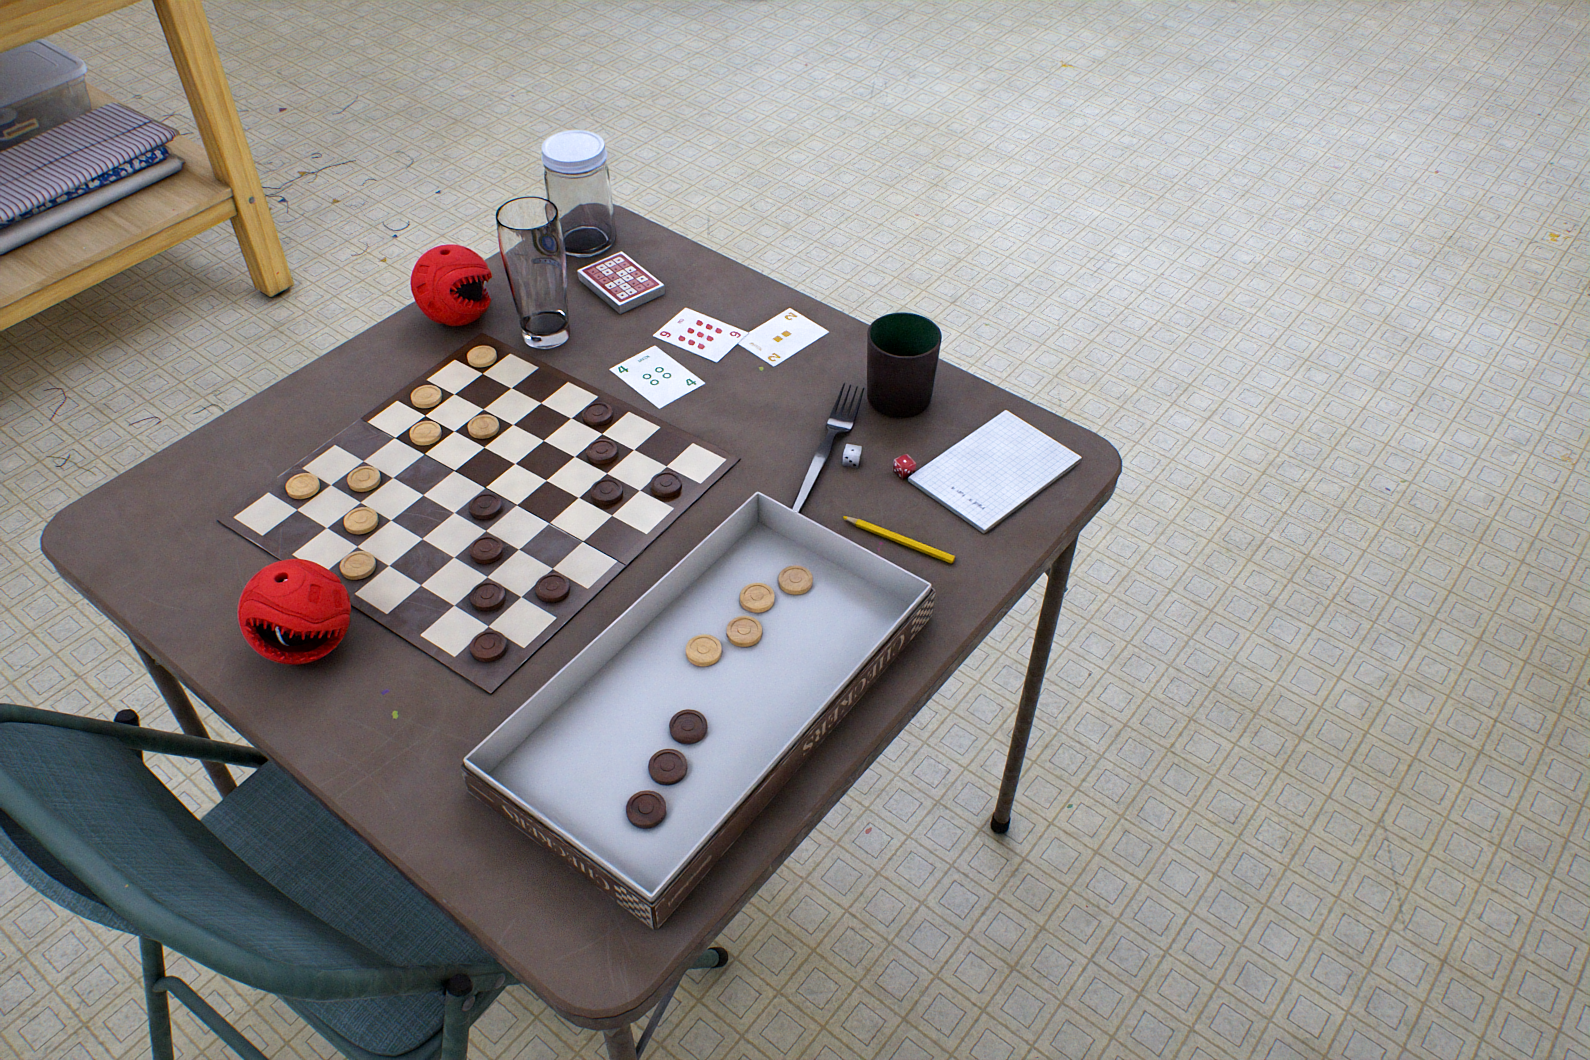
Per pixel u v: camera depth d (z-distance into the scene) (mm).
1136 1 3706
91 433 2386
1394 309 2681
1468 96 3324
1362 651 2046
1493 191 3004
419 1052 1160
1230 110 3264
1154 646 2051
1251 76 3392
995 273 2761
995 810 1791
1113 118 3232
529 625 1139
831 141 3144
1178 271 2771
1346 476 2328
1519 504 2281
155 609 1152
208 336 2591
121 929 889
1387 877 1770
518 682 1098
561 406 1345
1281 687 1996
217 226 2867
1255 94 3324
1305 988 1659
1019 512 1244
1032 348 2581
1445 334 2622
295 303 2670
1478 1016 1635
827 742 1057
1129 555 2188
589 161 1453
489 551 1192
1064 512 1245
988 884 1759
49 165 2377
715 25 3580
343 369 1389
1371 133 3188
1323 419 2437
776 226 2882
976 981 1663
